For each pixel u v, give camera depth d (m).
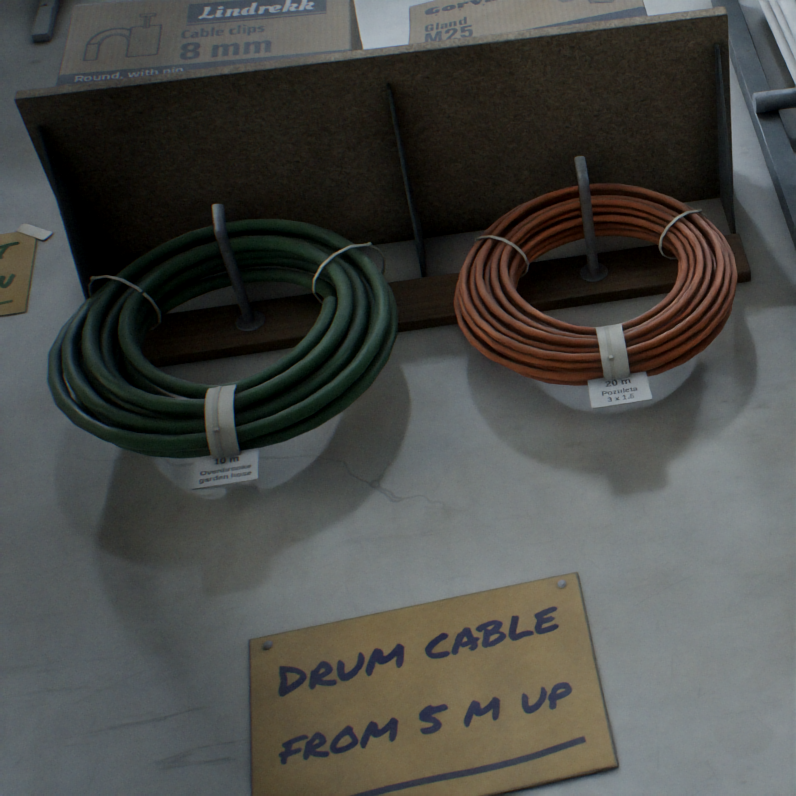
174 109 1.626
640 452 1.567
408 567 1.463
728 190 1.776
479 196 1.786
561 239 1.716
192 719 1.345
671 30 1.686
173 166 1.673
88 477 1.547
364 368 1.532
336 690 1.362
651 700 1.356
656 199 1.722
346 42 1.707
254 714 1.345
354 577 1.455
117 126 1.625
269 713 1.345
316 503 1.521
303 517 1.508
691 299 1.607
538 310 1.588
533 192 1.798
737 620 1.417
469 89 1.684
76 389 1.506
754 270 1.767
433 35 1.724
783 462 1.556
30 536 1.494
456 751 1.317
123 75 1.649
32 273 1.771
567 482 1.538
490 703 1.351
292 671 1.376
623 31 1.674
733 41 2.043
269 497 1.527
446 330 1.698
